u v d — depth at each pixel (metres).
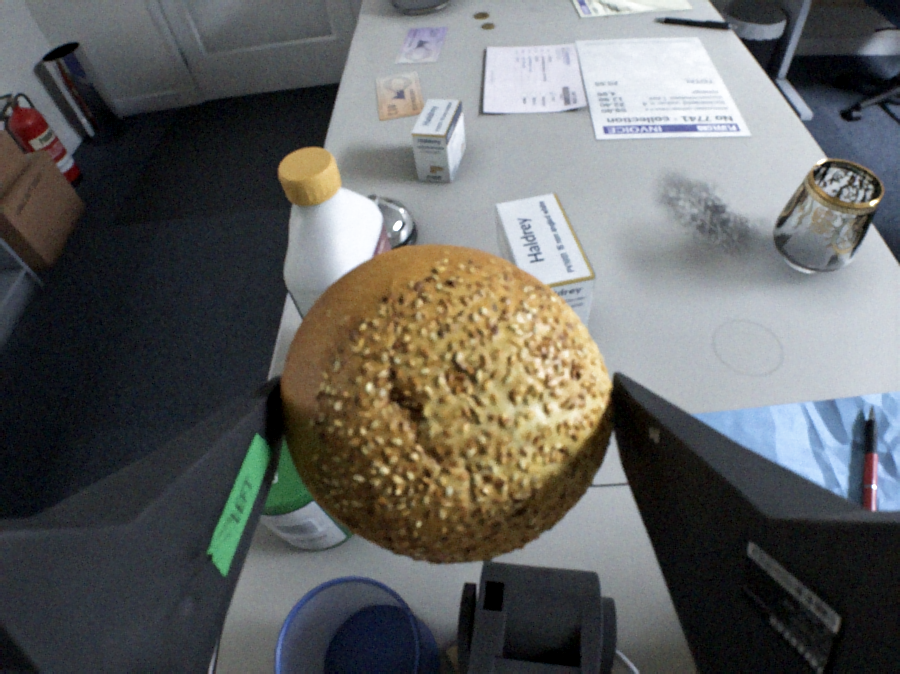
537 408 0.103
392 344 0.102
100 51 2.563
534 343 0.104
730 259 0.561
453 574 0.403
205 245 2.110
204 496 0.090
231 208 2.234
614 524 0.413
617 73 0.801
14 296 1.956
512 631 0.251
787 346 0.491
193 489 0.086
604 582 0.388
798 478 0.081
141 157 2.567
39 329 1.933
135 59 2.611
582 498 0.428
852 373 0.467
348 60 0.911
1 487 1.544
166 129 2.702
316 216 0.345
